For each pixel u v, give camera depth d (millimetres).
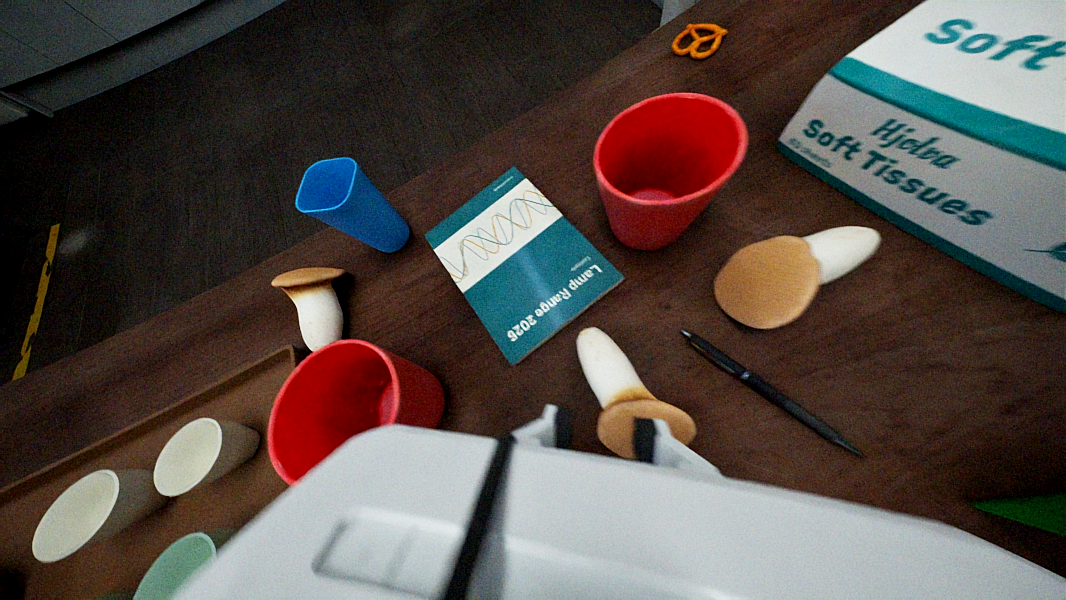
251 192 1719
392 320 347
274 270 416
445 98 1619
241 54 2213
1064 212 200
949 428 217
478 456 103
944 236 243
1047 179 198
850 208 275
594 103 384
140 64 2333
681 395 255
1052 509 186
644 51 392
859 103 239
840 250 229
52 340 1621
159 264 1670
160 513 327
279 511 82
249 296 410
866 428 225
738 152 211
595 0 1583
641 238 273
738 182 306
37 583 331
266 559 71
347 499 86
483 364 305
